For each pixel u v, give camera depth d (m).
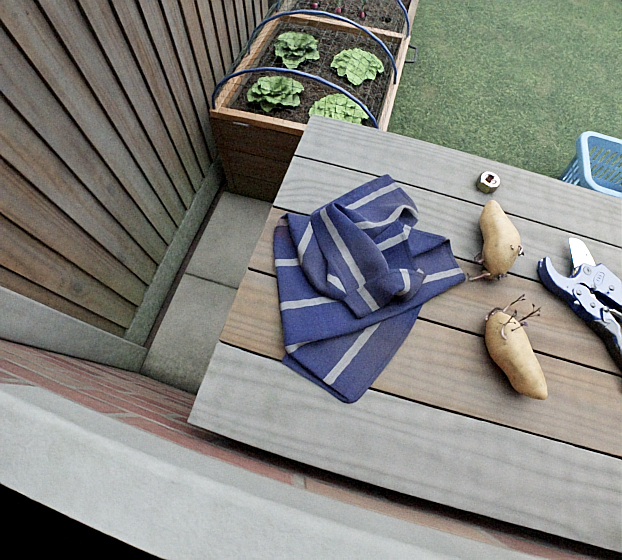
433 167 0.544
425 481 0.367
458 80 1.892
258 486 0.153
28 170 0.610
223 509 0.131
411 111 1.772
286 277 0.455
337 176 0.532
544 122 1.775
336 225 0.451
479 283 0.464
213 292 1.350
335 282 0.435
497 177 0.516
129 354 1.122
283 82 1.161
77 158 0.722
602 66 2.011
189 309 1.321
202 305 1.329
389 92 1.141
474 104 1.812
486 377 0.413
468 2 2.258
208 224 1.472
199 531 0.128
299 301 0.442
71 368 0.614
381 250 0.450
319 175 0.532
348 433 0.388
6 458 0.136
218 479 0.143
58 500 0.130
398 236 0.444
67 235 0.762
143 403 0.527
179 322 1.300
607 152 1.701
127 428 0.176
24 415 0.144
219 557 0.124
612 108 1.847
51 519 0.127
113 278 0.981
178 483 0.135
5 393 0.150
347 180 0.529
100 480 0.134
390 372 0.416
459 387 0.409
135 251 1.063
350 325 0.422
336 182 0.527
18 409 0.145
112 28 0.699
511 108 1.810
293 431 0.388
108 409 0.376
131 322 1.145
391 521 0.159
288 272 0.459
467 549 0.144
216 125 1.152
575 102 1.854
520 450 0.379
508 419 0.393
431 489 0.363
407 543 0.131
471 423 0.392
